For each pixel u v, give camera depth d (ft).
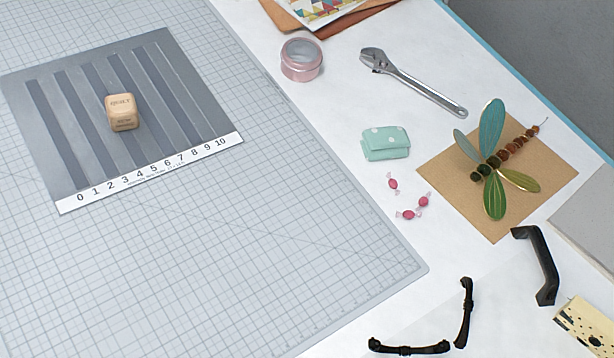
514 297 3.202
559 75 6.133
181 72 3.801
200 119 3.604
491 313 3.130
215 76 3.826
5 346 2.716
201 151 3.469
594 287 3.307
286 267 3.123
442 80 4.088
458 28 4.425
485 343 3.031
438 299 3.142
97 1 4.080
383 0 4.375
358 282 3.127
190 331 2.865
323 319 2.986
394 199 3.471
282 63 3.862
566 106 6.214
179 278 3.012
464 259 3.302
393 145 3.576
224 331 2.886
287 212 3.316
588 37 5.684
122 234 3.110
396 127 3.657
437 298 3.145
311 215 3.325
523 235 3.354
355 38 4.217
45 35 3.839
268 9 4.154
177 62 3.846
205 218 3.227
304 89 3.875
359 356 2.912
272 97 3.787
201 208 3.259
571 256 3.404
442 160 3.672
